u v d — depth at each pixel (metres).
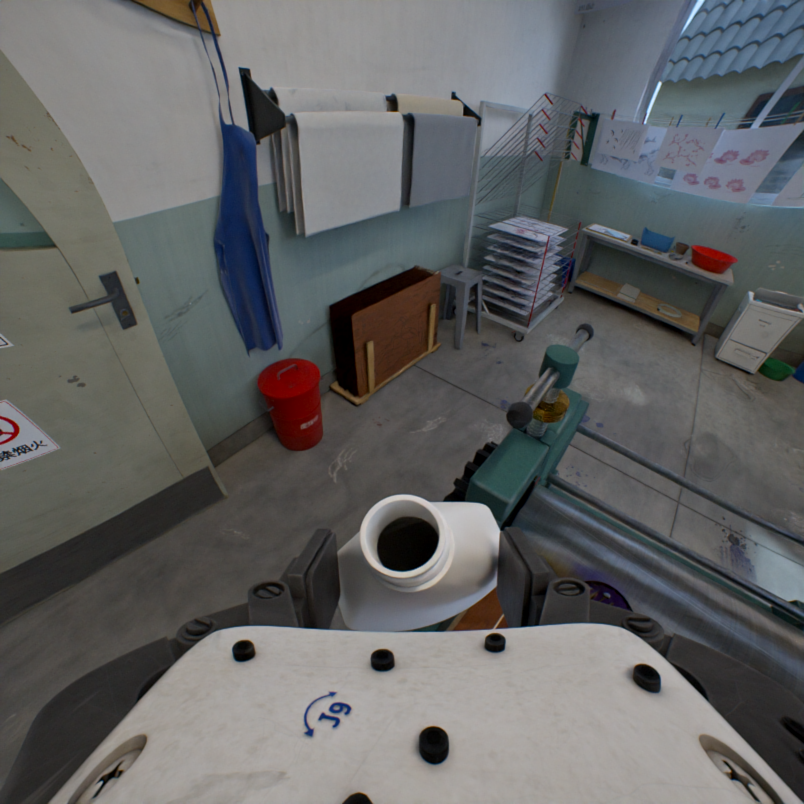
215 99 0.966
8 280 0.701
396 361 2.176
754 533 1.480
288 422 1.640
